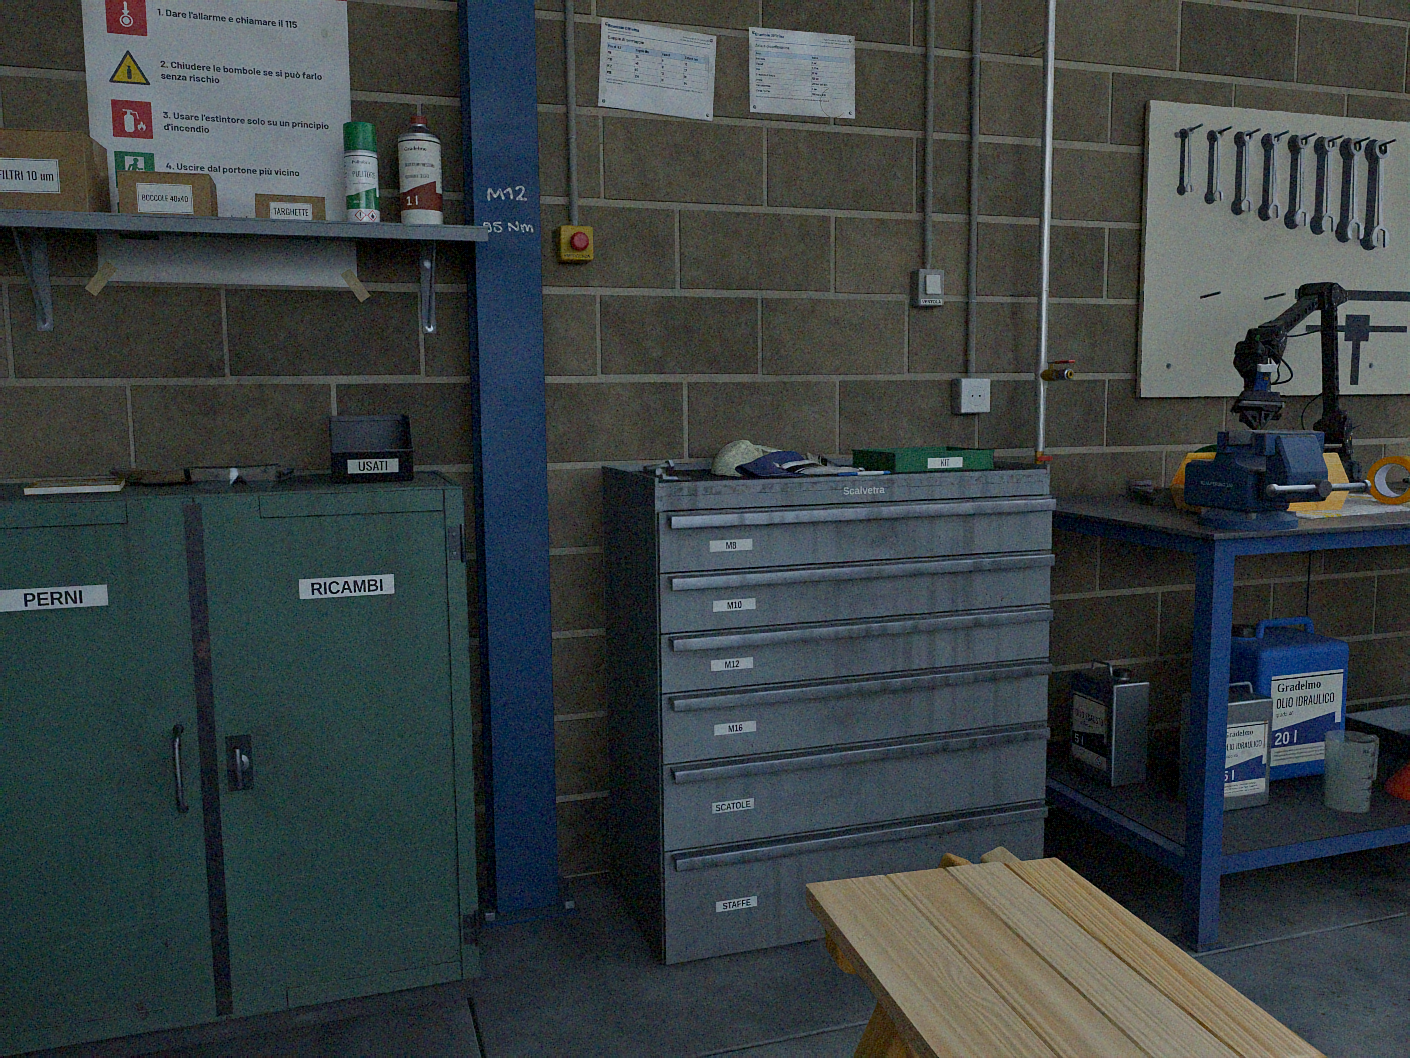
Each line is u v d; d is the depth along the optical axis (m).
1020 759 2.559
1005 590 2.497
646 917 2.464
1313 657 2.850
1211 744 2.345
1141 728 2.847
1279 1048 0.838
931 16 2.803
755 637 2.283
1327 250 3.267
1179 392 3.158
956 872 1.151
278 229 2.180
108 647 1.925
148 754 1.957
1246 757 2.668
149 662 1.942
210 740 1.983
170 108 2.327
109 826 1.955
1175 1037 0.854
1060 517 2.772
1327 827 2.570
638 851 2.508
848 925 1.039
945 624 2.418
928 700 2.467
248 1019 2.105
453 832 2.145
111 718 1.938
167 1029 2.016
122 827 1.962
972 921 1.044
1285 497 2.219
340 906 2.094
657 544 2.250
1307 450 2.239
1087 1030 0.864
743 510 2.284
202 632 1.960
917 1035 0.868
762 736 2.350
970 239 2.911
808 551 2.338
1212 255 3.143
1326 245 3.264
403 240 2.462
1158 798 2.763
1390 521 2.420
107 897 1.966
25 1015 1.945
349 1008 2.162
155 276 2.353
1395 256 3.348
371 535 2.040
